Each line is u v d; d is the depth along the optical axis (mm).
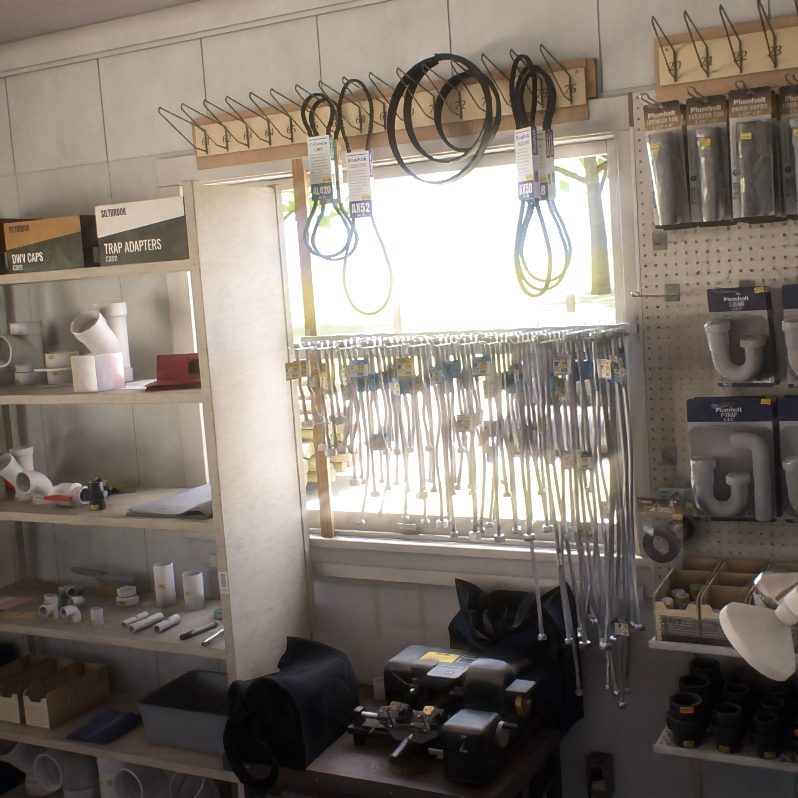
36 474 3446
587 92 2842
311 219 3140
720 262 2718
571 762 3128
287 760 2853
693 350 2776
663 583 2678
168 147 3493
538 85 2888
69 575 3940
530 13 2900
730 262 2707
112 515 3230
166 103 3475
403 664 2956
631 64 2797
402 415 3113
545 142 2813
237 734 2900
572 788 3137
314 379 3124
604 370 2641
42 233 3292
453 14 2998
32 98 3727
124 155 3578
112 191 3624
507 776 2714
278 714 2865
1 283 3286
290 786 2896
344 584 3404
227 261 3053
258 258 3179
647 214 2785
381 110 3106
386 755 2878
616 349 2782
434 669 2874
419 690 2906
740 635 1234
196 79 3411
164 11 3415
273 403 3237
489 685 2760
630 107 2770
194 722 3243
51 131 3707
